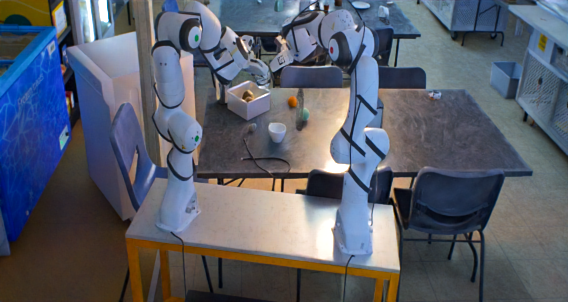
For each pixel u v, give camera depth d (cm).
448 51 628.6
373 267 201.1
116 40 347.1
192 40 190.5
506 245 338.8
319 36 206.1
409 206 285.8
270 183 386.5
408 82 345.4
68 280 299.1
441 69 581.0
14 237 313.7
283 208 228.7
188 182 216.6
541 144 450.1
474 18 652.0
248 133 281.5
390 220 224.6
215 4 750.4
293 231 216.2
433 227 265.1
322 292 298.9
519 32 698.0
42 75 355.8
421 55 614.2
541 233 350.3
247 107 289.8
